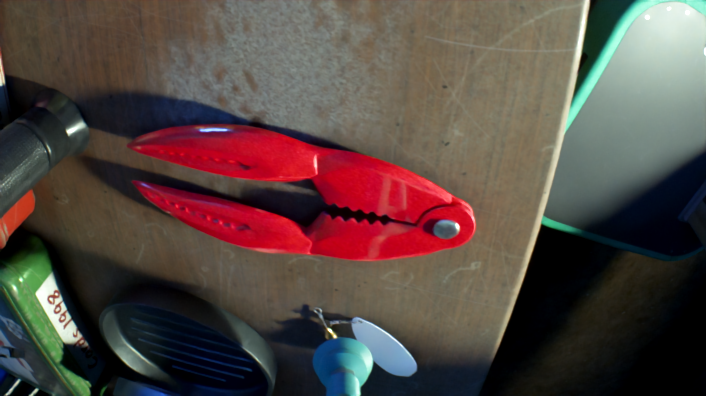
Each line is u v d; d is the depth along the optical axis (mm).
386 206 209
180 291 255
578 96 746
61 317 258
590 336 1260
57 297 259
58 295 261
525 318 1244
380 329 244
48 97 218
